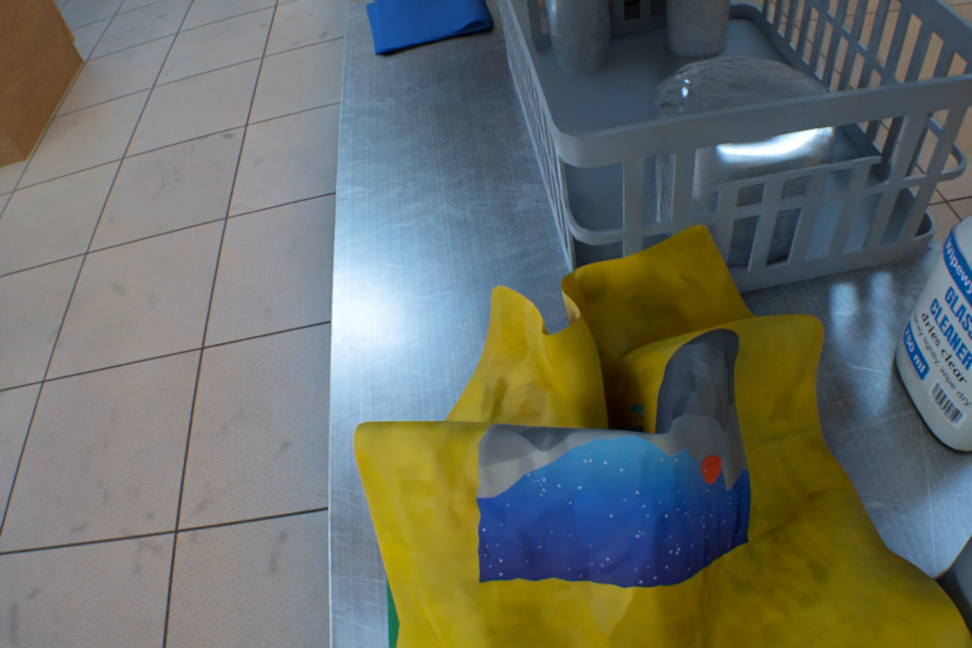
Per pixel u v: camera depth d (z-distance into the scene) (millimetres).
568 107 668
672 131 371
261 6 1794
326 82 1456
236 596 760
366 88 753
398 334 521
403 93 734
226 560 791
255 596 757
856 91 366
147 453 905
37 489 889
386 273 563
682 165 394
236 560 789
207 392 959
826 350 458
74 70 1743
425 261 565
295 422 906
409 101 722
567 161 388
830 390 438
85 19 2020
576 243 549
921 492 383
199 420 929
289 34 1644
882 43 1291
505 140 654
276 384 951
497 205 596
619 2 713
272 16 1735
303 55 1557
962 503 374
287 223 1169
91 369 1021
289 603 748
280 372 963
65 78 1694
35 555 822
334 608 393
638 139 372
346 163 667
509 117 677
